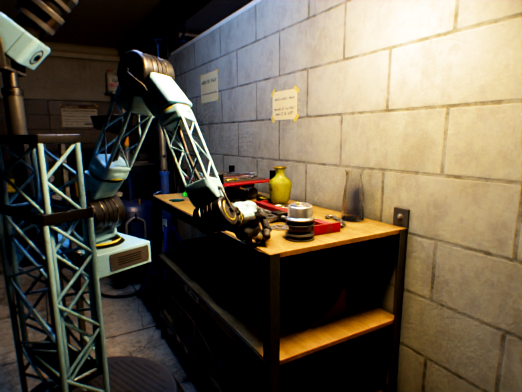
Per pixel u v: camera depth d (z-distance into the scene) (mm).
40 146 898
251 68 2056
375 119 1342
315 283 1459
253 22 1988
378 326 1284
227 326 1300
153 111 936
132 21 3742
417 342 1286
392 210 1319
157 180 4789
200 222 867
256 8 1948
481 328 1085
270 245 1085
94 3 3225
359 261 1488
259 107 2026
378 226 1294
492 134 1002
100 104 4897
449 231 1140
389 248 1349
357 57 1385
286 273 1588
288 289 1504
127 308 2554
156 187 4798
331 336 1212
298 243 1102
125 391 1311
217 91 2462
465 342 1133
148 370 1425
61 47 4584
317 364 1609
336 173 1550
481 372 1099
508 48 947
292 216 1115
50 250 928
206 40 2531
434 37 1115
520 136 944
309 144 1685
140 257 1194
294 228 1120
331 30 1488
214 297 1513
